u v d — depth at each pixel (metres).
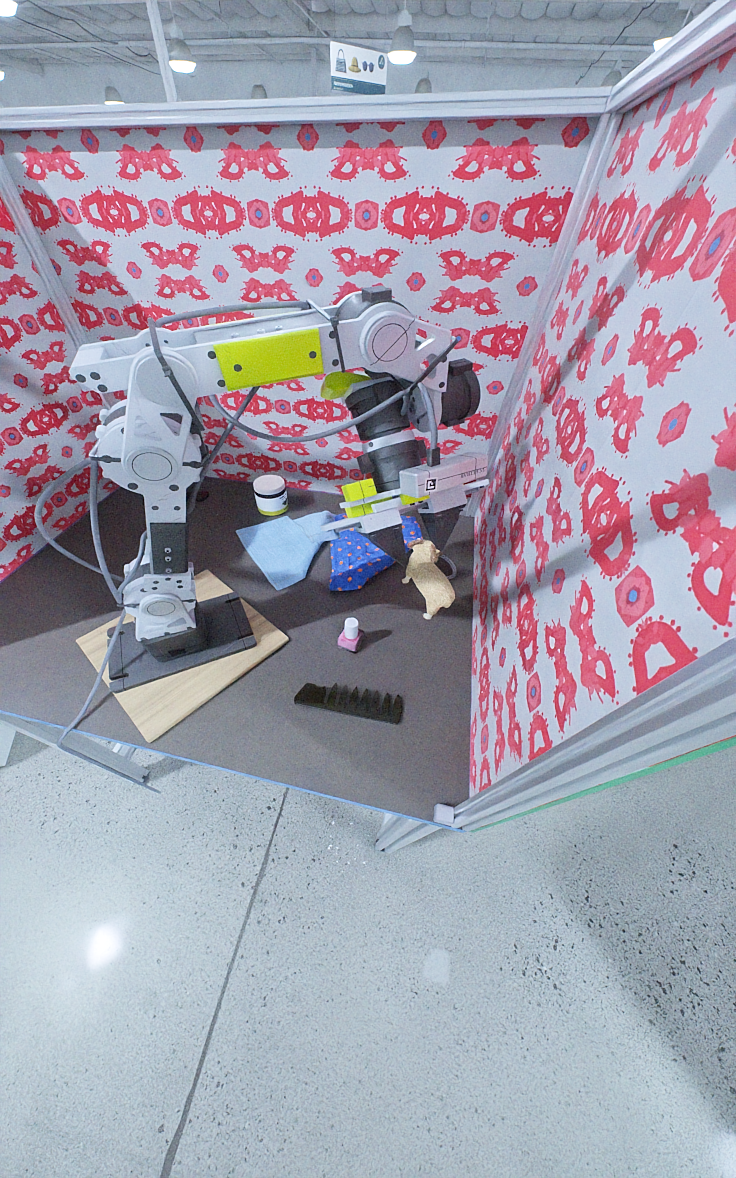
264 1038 0.863
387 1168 0.748
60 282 0.694
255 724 0.527
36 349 0.696
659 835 1.142
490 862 1.094
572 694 0.267
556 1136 0.775
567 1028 0.876
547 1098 0.808
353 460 0.849
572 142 0.445
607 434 0.295
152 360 0.280
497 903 1.030
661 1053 0.851
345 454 0.842
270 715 0.537
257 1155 0.758
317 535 0.792
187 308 0.681
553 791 0.251
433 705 0.548
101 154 0.546
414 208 0.517
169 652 0.587
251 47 12.248
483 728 0.463
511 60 12.212
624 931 0.992
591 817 1.175
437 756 0.498
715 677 0.136
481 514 0.787
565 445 0.381
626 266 0.323
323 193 0.526
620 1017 0.888
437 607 0.425
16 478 0.707
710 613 0.164
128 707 0.533
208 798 1.207
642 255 0.297
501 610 0.490
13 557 0.731
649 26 9.291
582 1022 0.882
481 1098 0.807
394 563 0.761
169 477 0.354
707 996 0.912
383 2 9.331
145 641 0.529
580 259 0.460
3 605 0.678
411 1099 0.806
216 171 0.533
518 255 0.530
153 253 0.627
